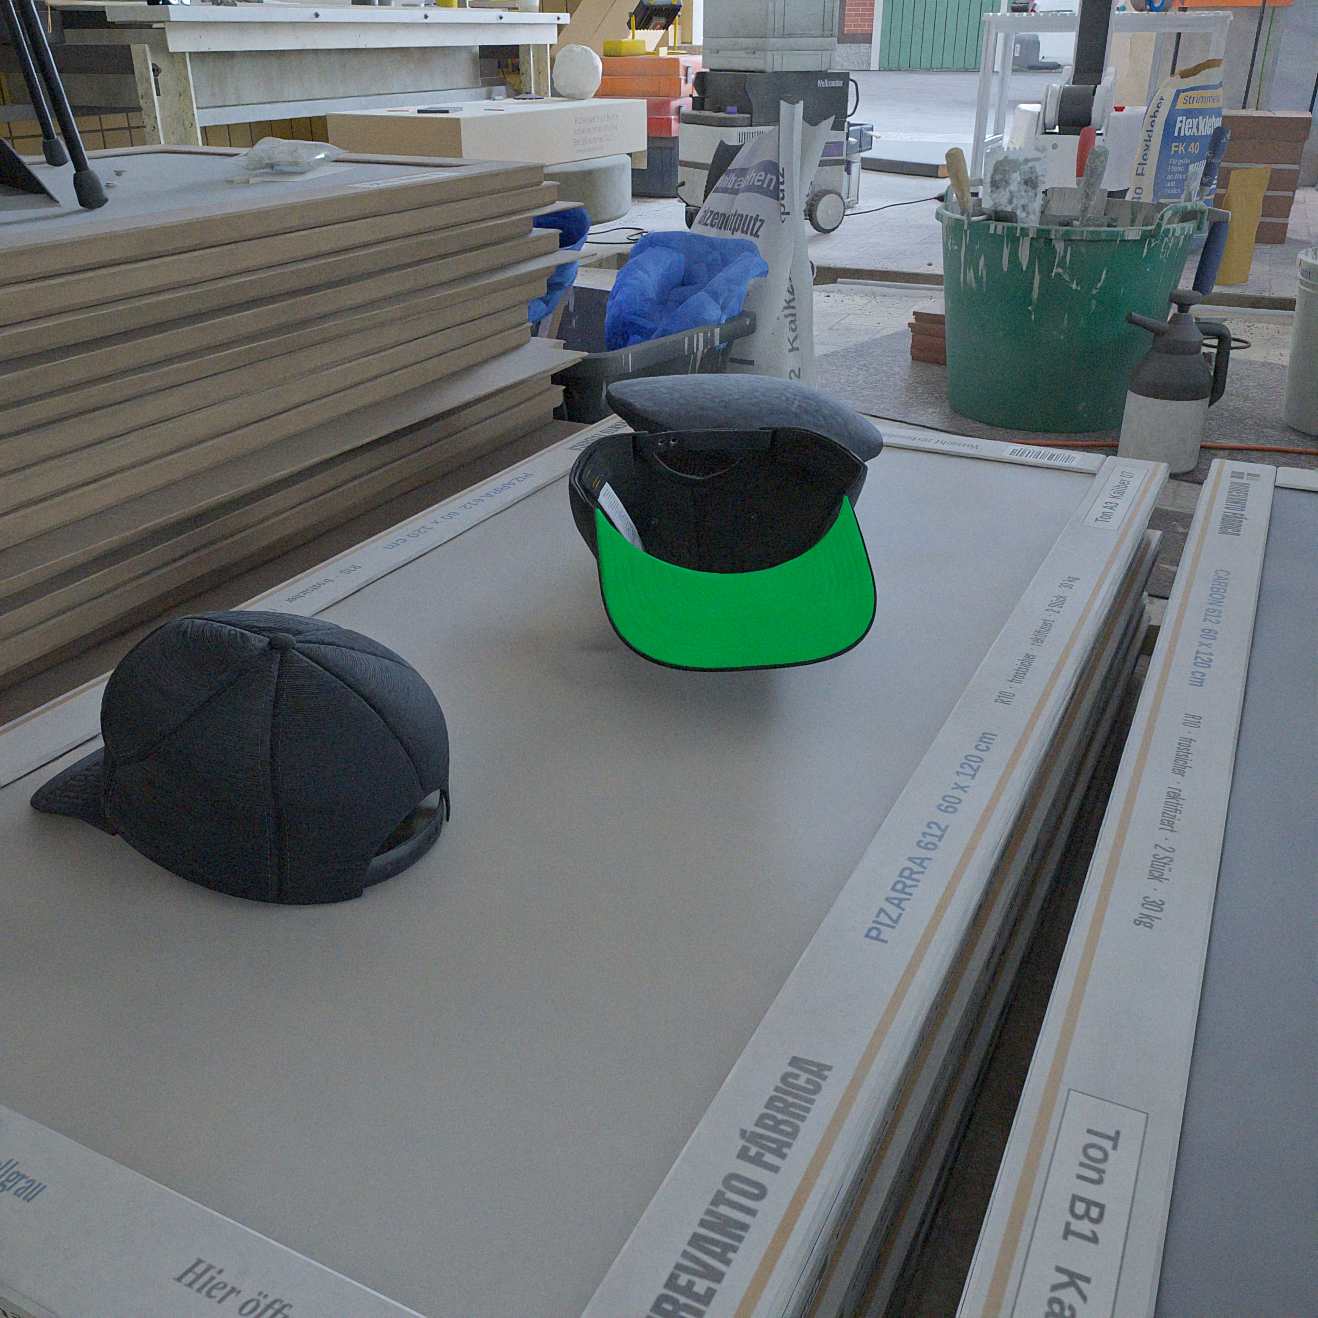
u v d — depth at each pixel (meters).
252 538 1.142
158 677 0.661
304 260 1.148
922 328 2.734
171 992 0.604
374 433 1.216
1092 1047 0.564
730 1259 0.467
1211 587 1.027
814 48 4.224
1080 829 1.159
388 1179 0.505
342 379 1.256
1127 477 1.279
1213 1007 0.593
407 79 5.083
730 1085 0.544
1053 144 4.724
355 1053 0.568
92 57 3.776
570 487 0.898
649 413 1.120
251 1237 0.476
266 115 4.330
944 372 2.690
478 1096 0.545
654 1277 0.460
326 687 0.659
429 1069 0.559
